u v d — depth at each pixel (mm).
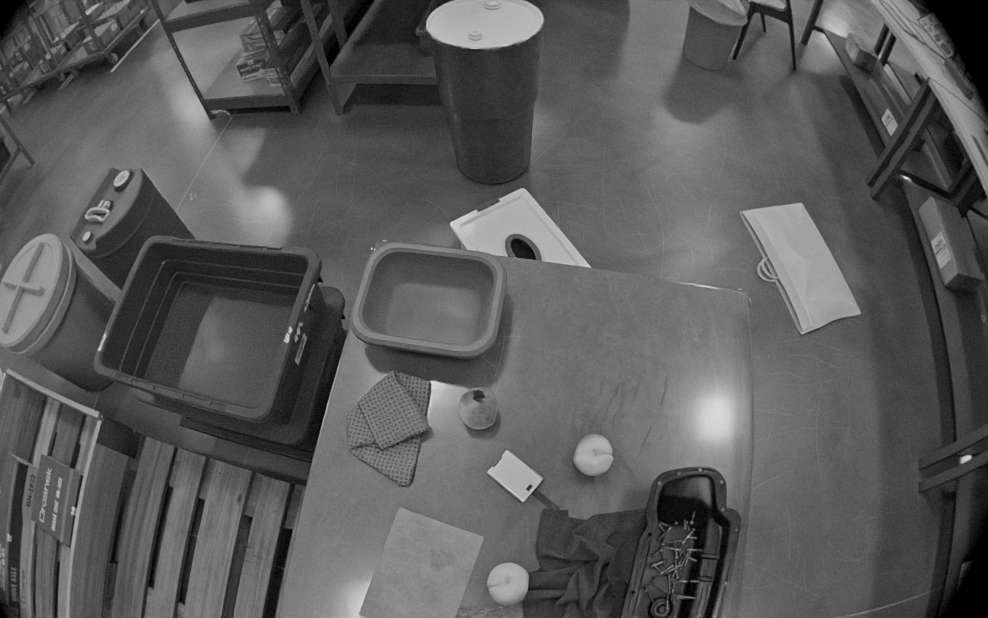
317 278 1154
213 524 1342
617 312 1071
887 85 2167
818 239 1846
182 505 1367
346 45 2197
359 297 1003
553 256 1565
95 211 1306
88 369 1569
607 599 806
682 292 1084
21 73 2982
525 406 990
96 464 1266
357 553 874
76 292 1426
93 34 2576
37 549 1249
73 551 1096
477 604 824
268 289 1330
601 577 830
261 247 1190
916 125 1470
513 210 1653
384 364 1044
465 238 1596
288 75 2130
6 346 1192
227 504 1371
